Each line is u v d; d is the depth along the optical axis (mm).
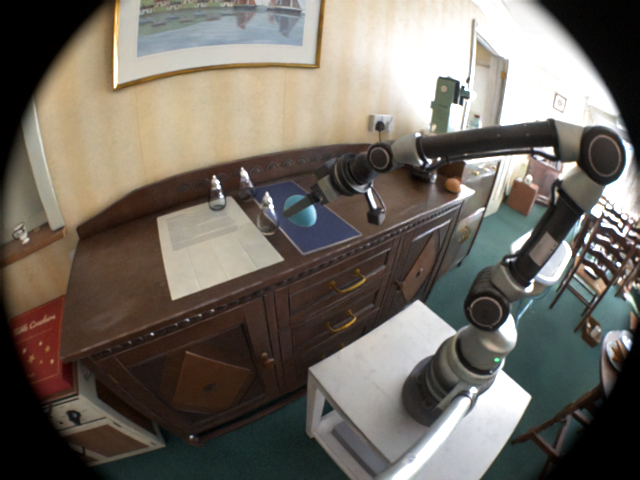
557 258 1456
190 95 644
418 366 487
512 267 269
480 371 321
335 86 941
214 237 632
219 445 857
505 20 1373
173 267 527
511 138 212
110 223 628
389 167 337
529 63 2258
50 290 549
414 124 1358
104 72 410
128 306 416
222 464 775
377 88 1067
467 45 1260
